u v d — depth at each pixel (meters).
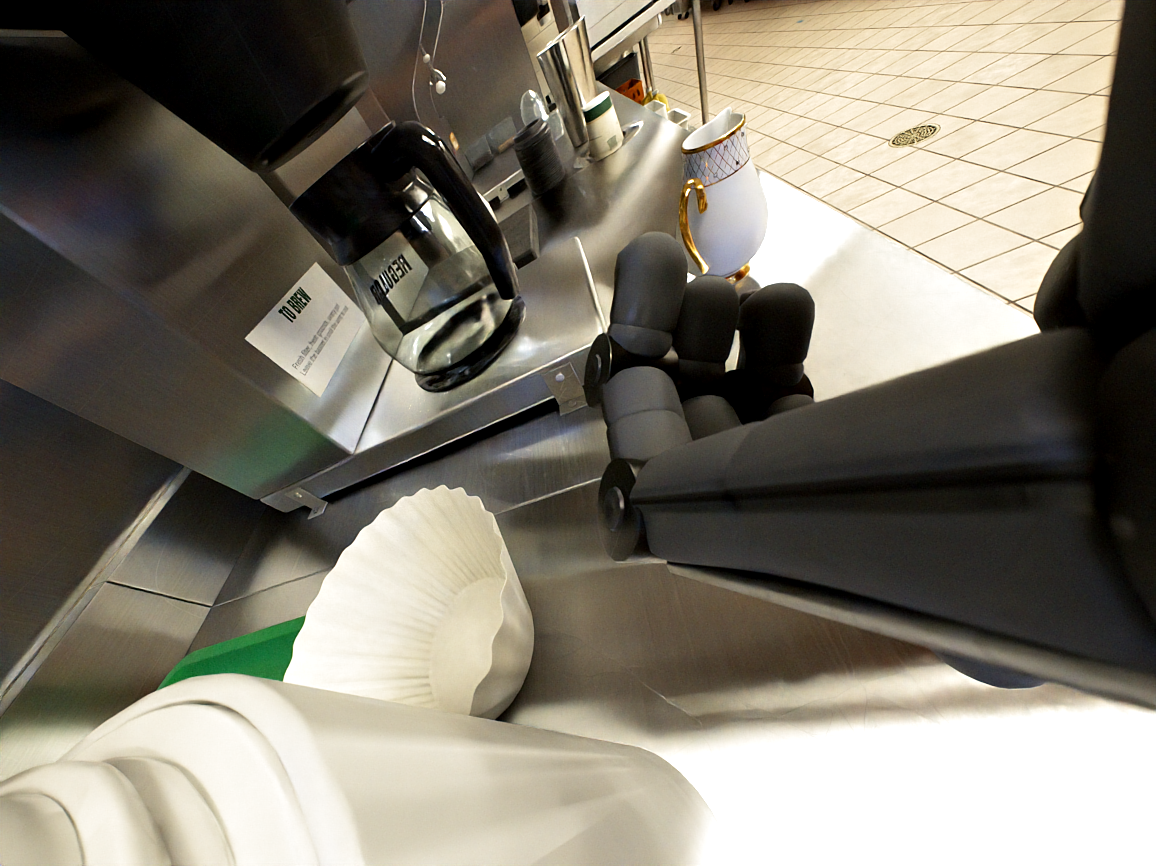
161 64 0.189
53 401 0.299
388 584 0.233
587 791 0.057
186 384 0.292
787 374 0.057
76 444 0.389
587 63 0.817
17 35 0.198
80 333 0.255
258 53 0.194
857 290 0.245
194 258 0.284
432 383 0.370
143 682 0.355
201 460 0.364
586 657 0.194
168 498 0.418
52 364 0.273
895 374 0.202
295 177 0.465
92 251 0.228
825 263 0.273
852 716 0.137
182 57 0.187
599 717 0.176
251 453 0.360
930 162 1.498
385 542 0.229
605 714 0.175
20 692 0.294
